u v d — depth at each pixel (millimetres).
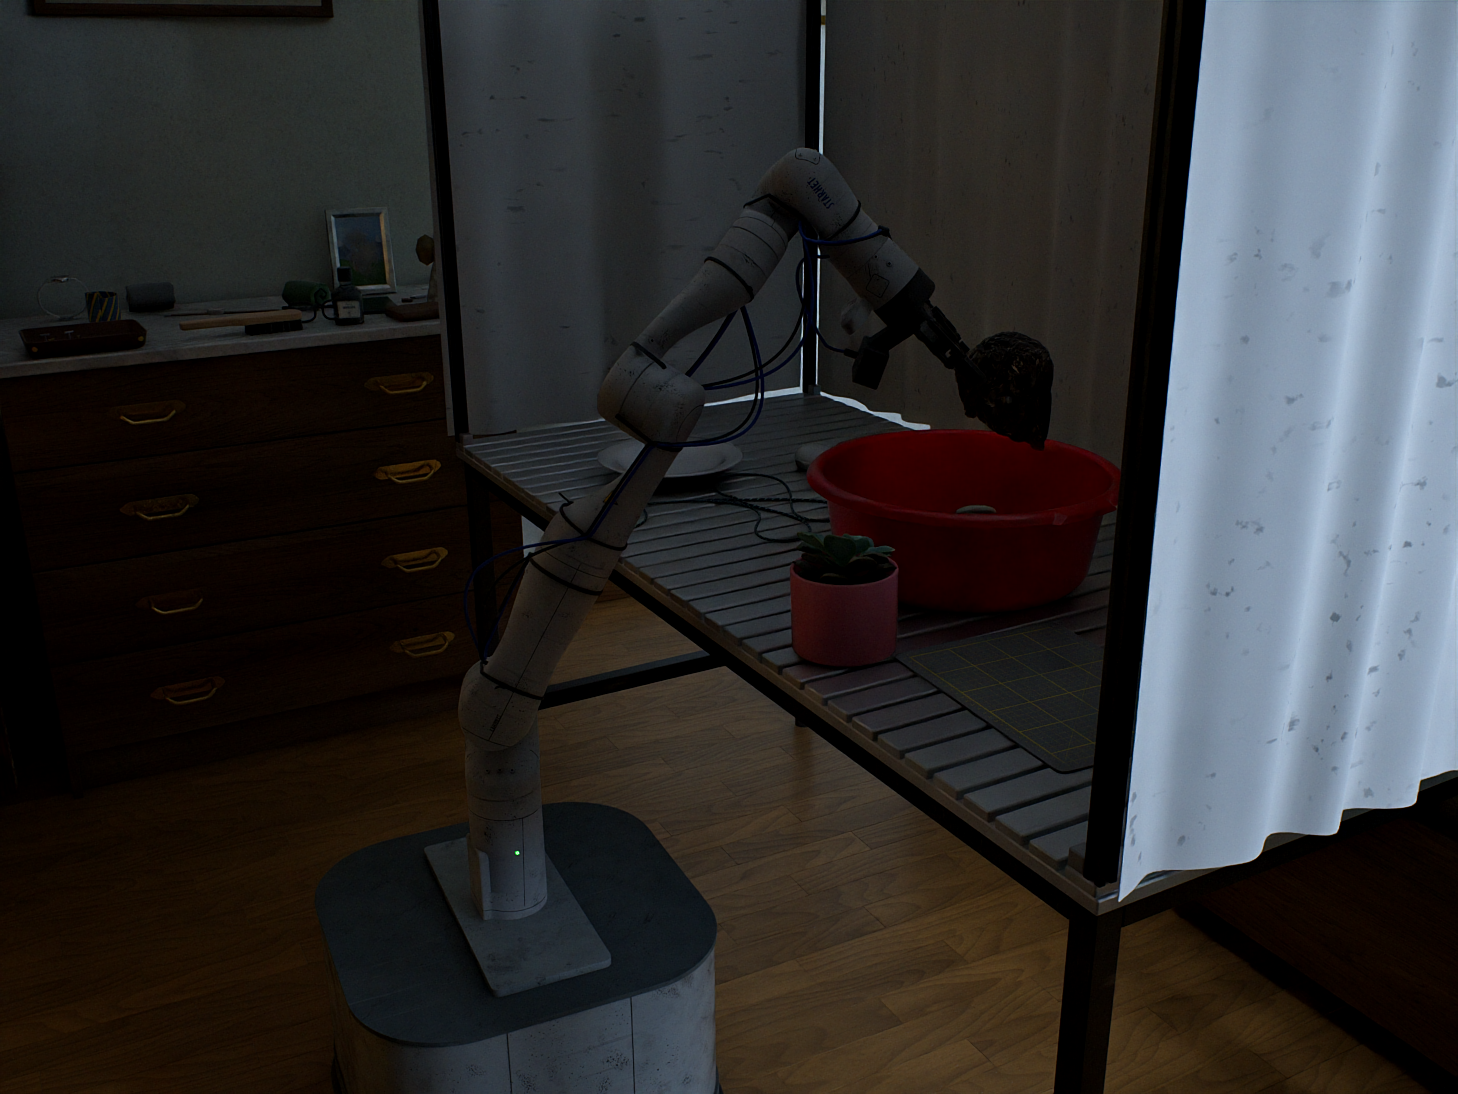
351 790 2719
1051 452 1872
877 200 2476
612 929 1779
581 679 2678
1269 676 1105
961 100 2240
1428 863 1852
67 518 2515
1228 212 965
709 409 2623
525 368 2479
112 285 2869
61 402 2453
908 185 2419
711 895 2375
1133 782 1084
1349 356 1061
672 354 2605
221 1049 2018
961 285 2333
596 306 2501
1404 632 1190
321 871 2453
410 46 3000
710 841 2536
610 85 2410
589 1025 1653
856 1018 2073
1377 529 1111
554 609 1635
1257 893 2135
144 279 2894
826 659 1535
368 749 2877
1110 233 2003
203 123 2857
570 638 1667
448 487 2836
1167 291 976
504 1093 1632
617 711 3032
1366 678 1164
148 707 2686
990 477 1928
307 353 2625
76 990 2147
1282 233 978
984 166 2233
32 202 2757
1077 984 1195
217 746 2826
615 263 2514
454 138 2289
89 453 2500
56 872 2455
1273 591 1078
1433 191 1026
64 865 2476
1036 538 1621
